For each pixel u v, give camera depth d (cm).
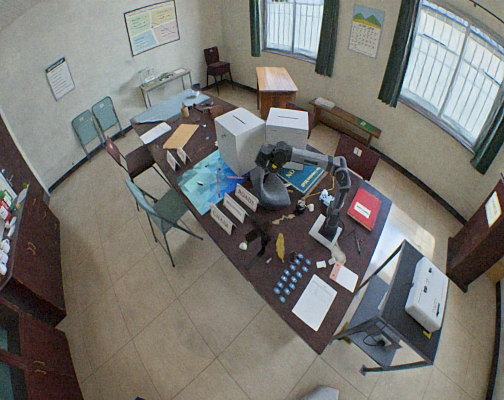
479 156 124.9
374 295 114.7
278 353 125.5
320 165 73.8
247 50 366.1
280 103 250.4
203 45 375.1
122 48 249.8
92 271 159.3
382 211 112.2
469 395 55.2
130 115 332.7
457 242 146.2
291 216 111.4
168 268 169.3
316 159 73.0
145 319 137.4
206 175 134.8
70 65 186.9
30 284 82.6
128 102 315.6
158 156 152.9
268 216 112.6
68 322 118.9
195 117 193.4
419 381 88.9
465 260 119.2
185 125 180.7
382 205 115.3
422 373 92.3
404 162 238.0
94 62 221.4
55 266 137.1
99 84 249.7
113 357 111.2
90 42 196.3
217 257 177.7
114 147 179.2
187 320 140.7
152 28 271.0
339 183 74.6
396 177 243.2
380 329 67.7
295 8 248.9
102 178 255.5
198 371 115.9
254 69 383.1
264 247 94.1
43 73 150.0
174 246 184.3
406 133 216.0
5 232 84.0
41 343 67.6
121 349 117.3
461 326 103.5
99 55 222.3
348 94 262.2
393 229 188.7
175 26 302.4
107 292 147.8
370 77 220.1
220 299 153.1
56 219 181.1
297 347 127.5
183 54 353.1
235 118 124.0
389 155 255.0
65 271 153.5
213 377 113.8
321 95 301.4
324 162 72.5
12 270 64.0
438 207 204.7
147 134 175.6
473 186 151.1
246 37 347.0
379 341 72.0
